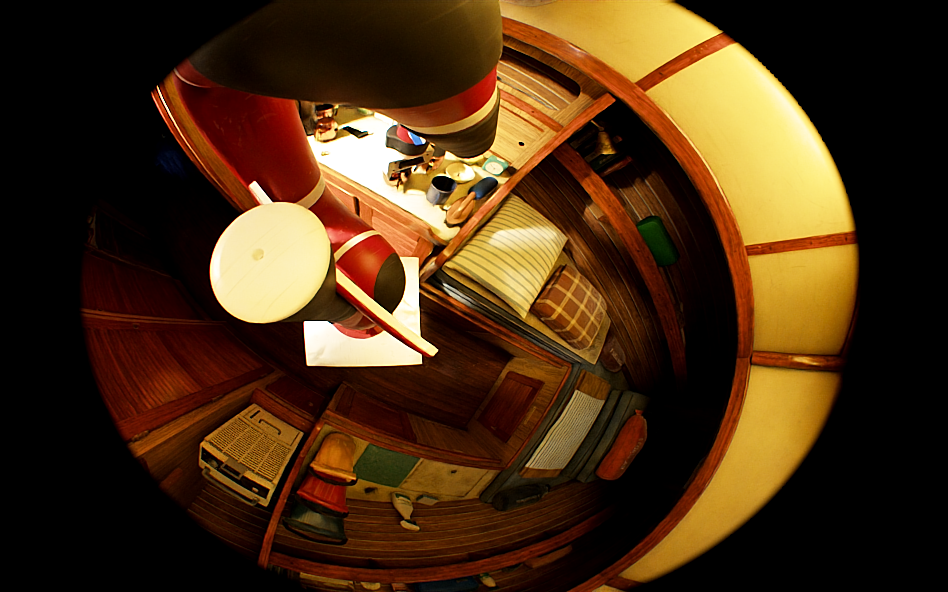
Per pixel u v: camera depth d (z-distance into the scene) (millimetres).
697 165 206
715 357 625
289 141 130
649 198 605
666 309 631
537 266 759
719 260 483
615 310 1048
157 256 464
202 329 555
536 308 794
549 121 519
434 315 1354
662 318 664
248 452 273
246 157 103
